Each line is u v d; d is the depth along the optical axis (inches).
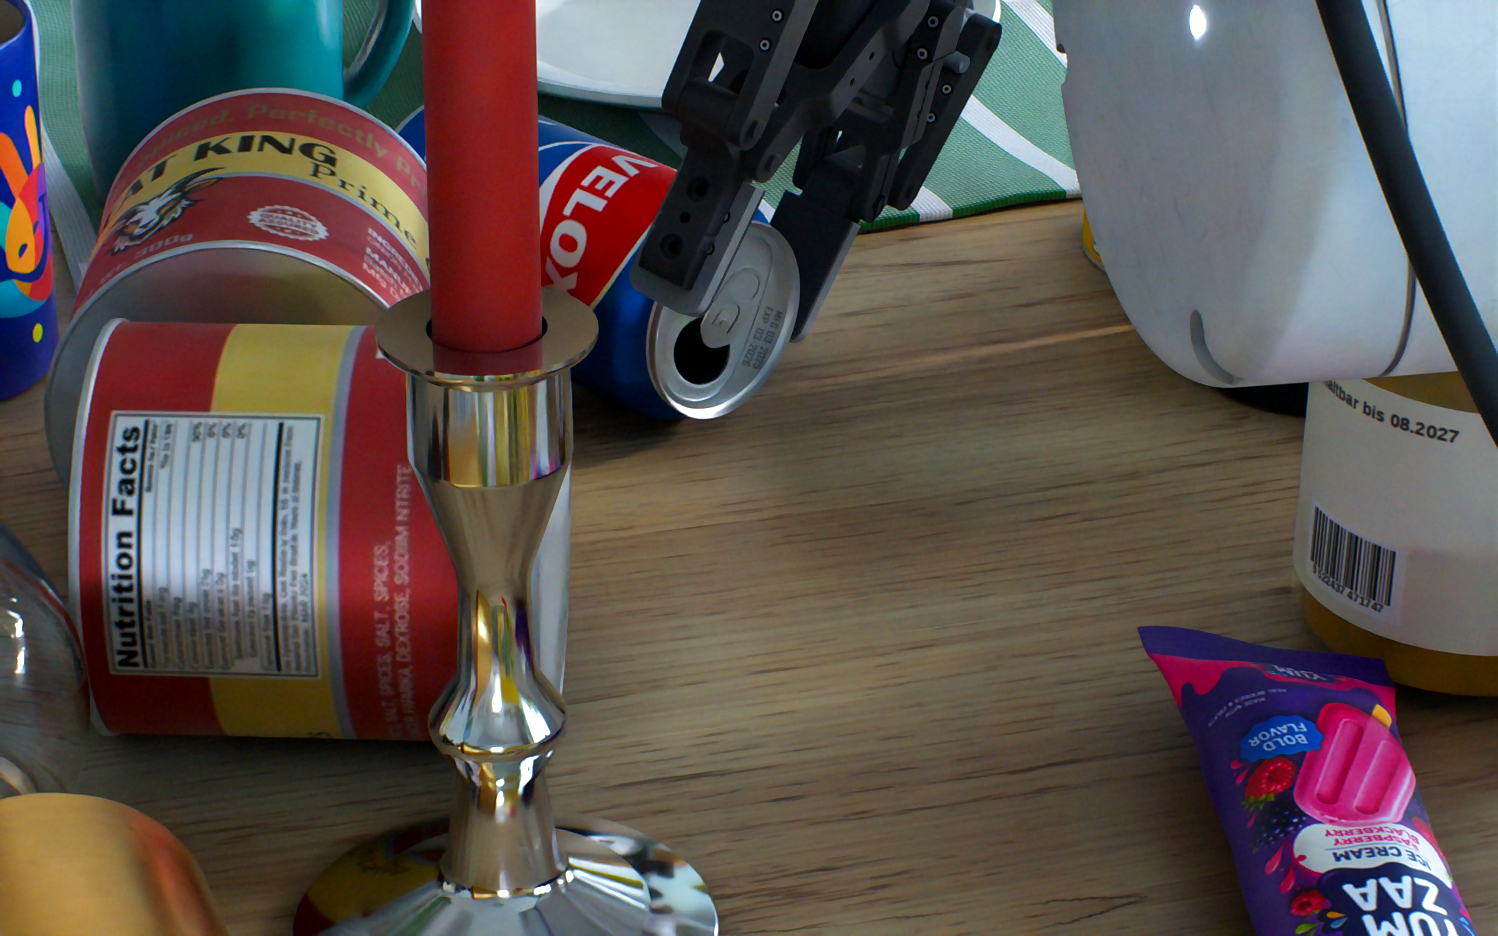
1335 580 31.07
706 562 33.32
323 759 30.05
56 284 38.97
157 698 28.77
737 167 33.58
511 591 25.93
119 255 31.66
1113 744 30.44
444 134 24.10
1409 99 22.50
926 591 32.86
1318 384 30.82
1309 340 23.97
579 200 35.24
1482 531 29.97
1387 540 30.41
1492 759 30.26
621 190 35.17
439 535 28.04
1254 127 23.19
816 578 33.07
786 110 33.66
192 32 38.36
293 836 28.96
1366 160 22.67
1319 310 23.60
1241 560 33.48
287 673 28.49
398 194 33.58
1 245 35.47
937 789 29.75
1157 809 29.50
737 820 29.28
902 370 37.20
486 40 23.70
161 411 28.38
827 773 29.96
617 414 36.16
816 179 36.50
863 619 32.37
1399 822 27.15
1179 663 29.90
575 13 46.26
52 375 31.43
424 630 28.22
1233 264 23.89
